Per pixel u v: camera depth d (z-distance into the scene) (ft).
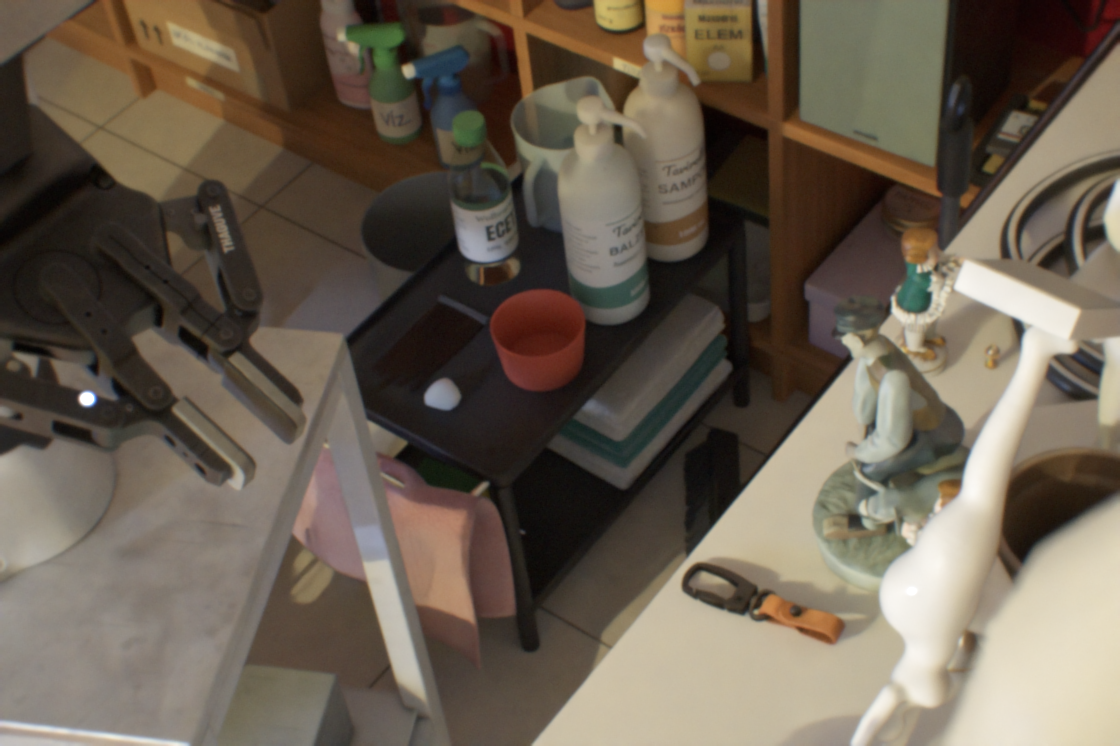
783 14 6.171
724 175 7.723
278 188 8.780
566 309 6.507
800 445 4.109
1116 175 4.482
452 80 7.950
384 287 7.514
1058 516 3.705
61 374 4.961
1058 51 6.621
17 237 2.330
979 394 4.164
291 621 7.093
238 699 5.901
